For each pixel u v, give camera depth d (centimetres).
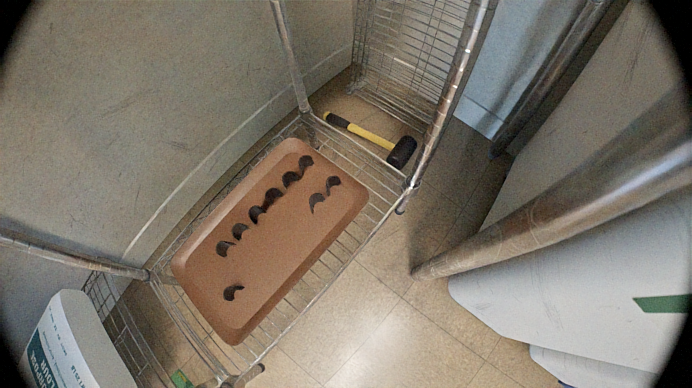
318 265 62.1
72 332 26.5
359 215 66.6
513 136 57.3
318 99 84.1
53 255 21.4
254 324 39.5
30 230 26.7
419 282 58.6
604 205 8.5
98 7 20.7
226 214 49.2
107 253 50.0
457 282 43.3
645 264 7.4
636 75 11.9
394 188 69.0
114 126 37.1
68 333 25.8
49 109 22.7
